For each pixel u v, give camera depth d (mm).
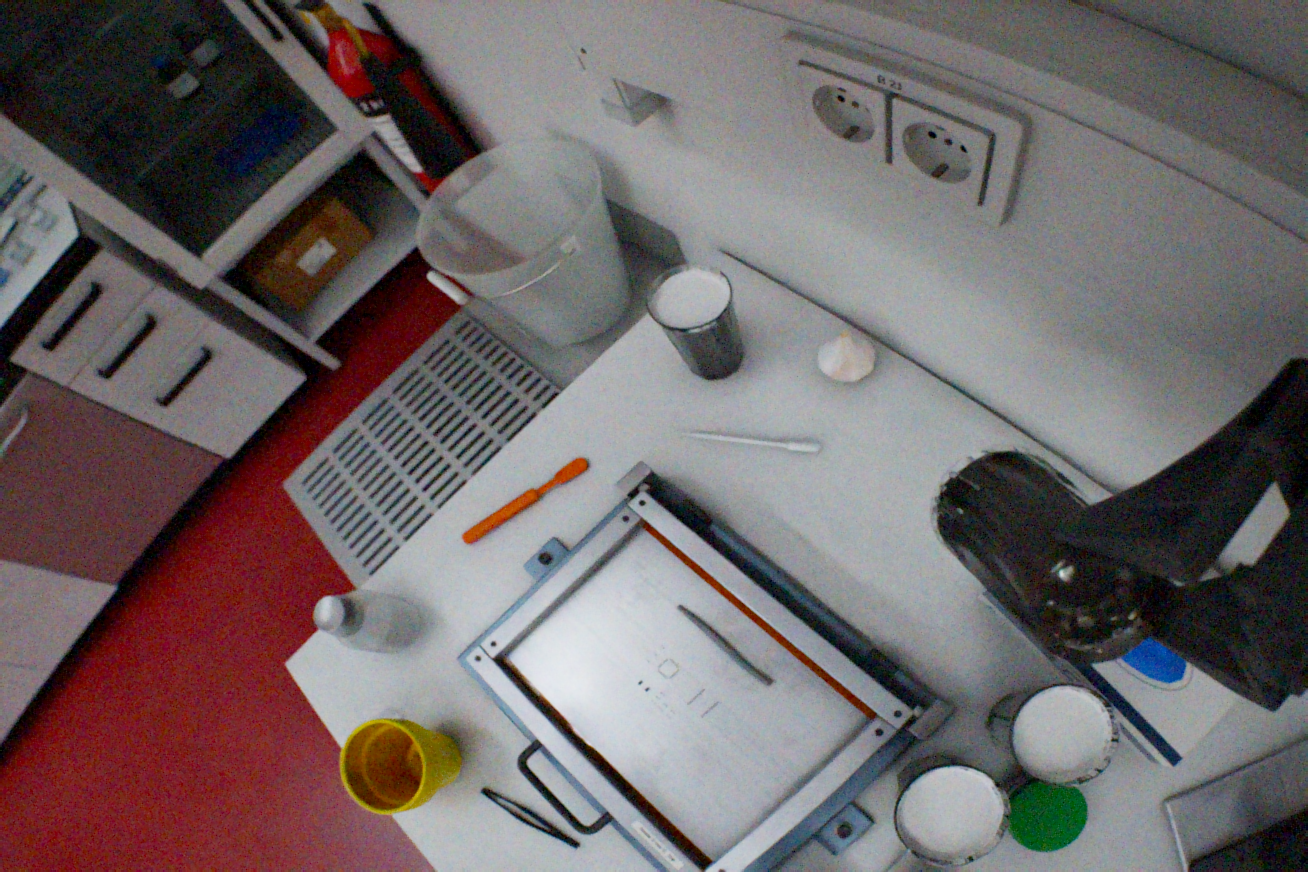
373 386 1896
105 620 1887
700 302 651
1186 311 269
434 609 741
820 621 607
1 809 1738
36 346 1213
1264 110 193
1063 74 225
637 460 743
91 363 1341
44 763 1751
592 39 448
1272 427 175
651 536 667
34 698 1824
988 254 464
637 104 582
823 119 345
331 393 1937
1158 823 461
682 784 567
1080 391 511
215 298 1721
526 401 1718
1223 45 205
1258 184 189
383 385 1880
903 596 612
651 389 772
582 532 728
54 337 1205
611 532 661
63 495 1475
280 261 1723
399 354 1914
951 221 464
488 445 1703
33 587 1544
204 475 1793
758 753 561
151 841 1530
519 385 1748
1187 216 228
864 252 595
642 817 548
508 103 881
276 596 1716
